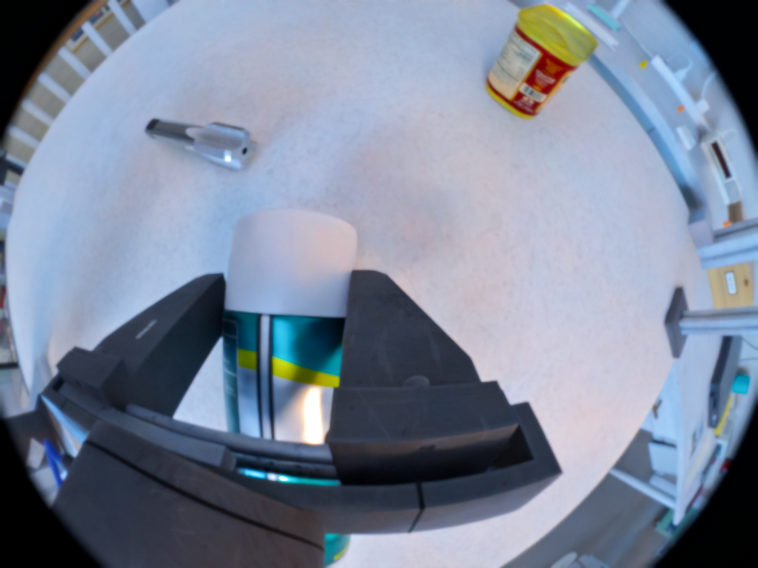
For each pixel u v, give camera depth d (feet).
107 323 0.464
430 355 0.223
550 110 0.589
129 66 0.570
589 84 0.633
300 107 0.547
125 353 0.192
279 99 0.549
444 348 0.231
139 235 0.496
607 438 0.486
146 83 0.554
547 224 0.541
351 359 0.218
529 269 0.526
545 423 0.489
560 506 0.458
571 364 0.507
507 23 0.648
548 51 0.335
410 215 0.526
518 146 0.562
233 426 0.292
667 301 0.545
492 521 0.452
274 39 0.581
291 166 0.528
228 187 0.518
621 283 0.538
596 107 0.615
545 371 0.503
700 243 0.550
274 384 0.287
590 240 0.544
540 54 0.356
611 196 0.567
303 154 0.532
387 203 0.527
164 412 0.204
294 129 0.539
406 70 0.575
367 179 0.531
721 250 0.429
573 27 0.342
